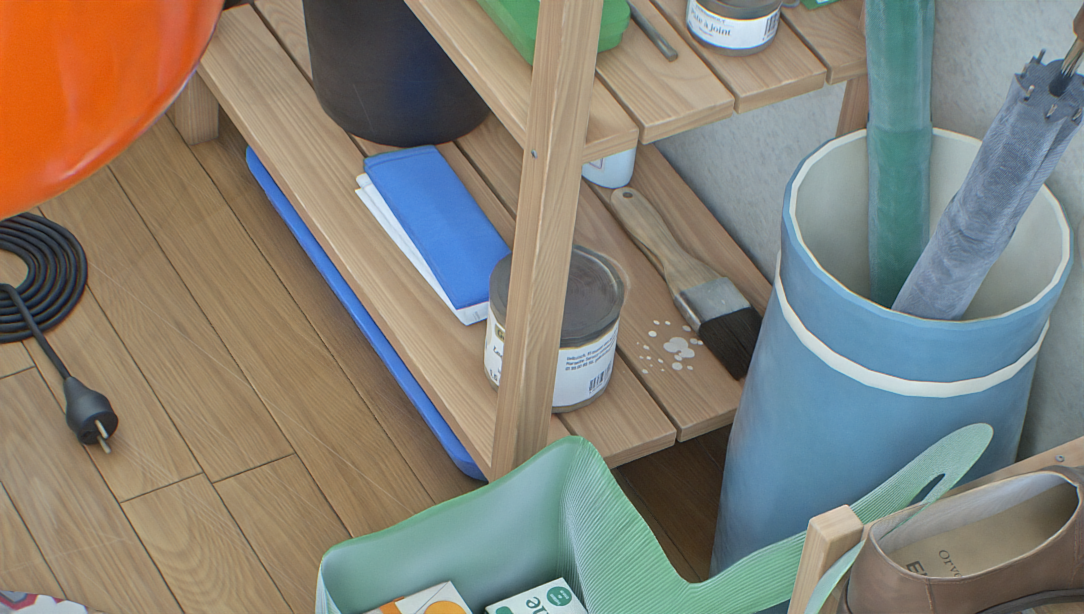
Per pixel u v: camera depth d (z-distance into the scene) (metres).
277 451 2.298
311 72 2.411
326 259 2.376
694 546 2.281
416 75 2.283
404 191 2.282
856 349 1.859
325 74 2.329
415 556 1.905
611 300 2.152
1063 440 2.044
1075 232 1.937
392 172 2.296
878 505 1.888
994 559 1.785
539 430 2.097
